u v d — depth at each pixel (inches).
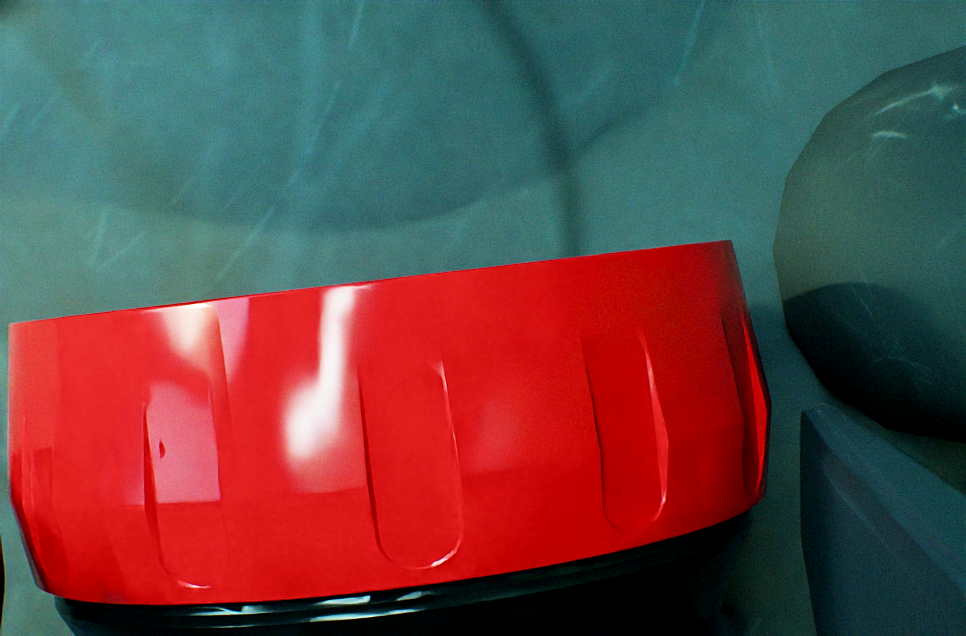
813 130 7.58
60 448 5.17
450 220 7.31
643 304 5.10
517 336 4.87
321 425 4.78
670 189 7.48
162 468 4.94
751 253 7.54
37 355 5.30
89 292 7.06
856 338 6.79
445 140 7.30
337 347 4.80
